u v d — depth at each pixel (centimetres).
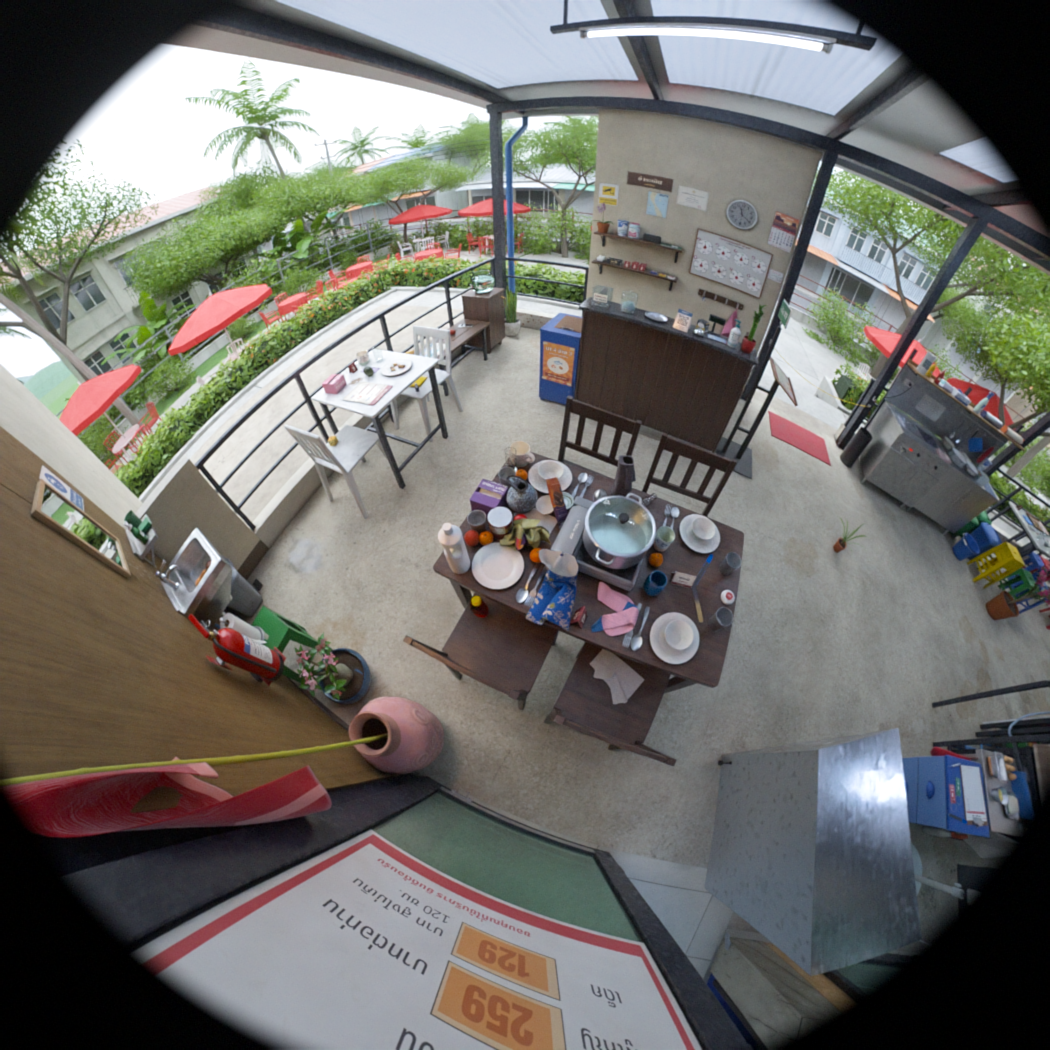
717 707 159.8
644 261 282.3
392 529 233.8
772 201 167.2
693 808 125.2
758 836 82.2
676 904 89.3
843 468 275.2
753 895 63.9
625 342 231.6
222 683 83.3
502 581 130.1
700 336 196.9
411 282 536.0
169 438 281.9
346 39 62.5
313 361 206.8
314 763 82.7
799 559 214.0
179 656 70.4
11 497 31.1
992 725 87.5
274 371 394.2
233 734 60.5
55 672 21.4
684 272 271.4
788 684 160.8
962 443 174.6
